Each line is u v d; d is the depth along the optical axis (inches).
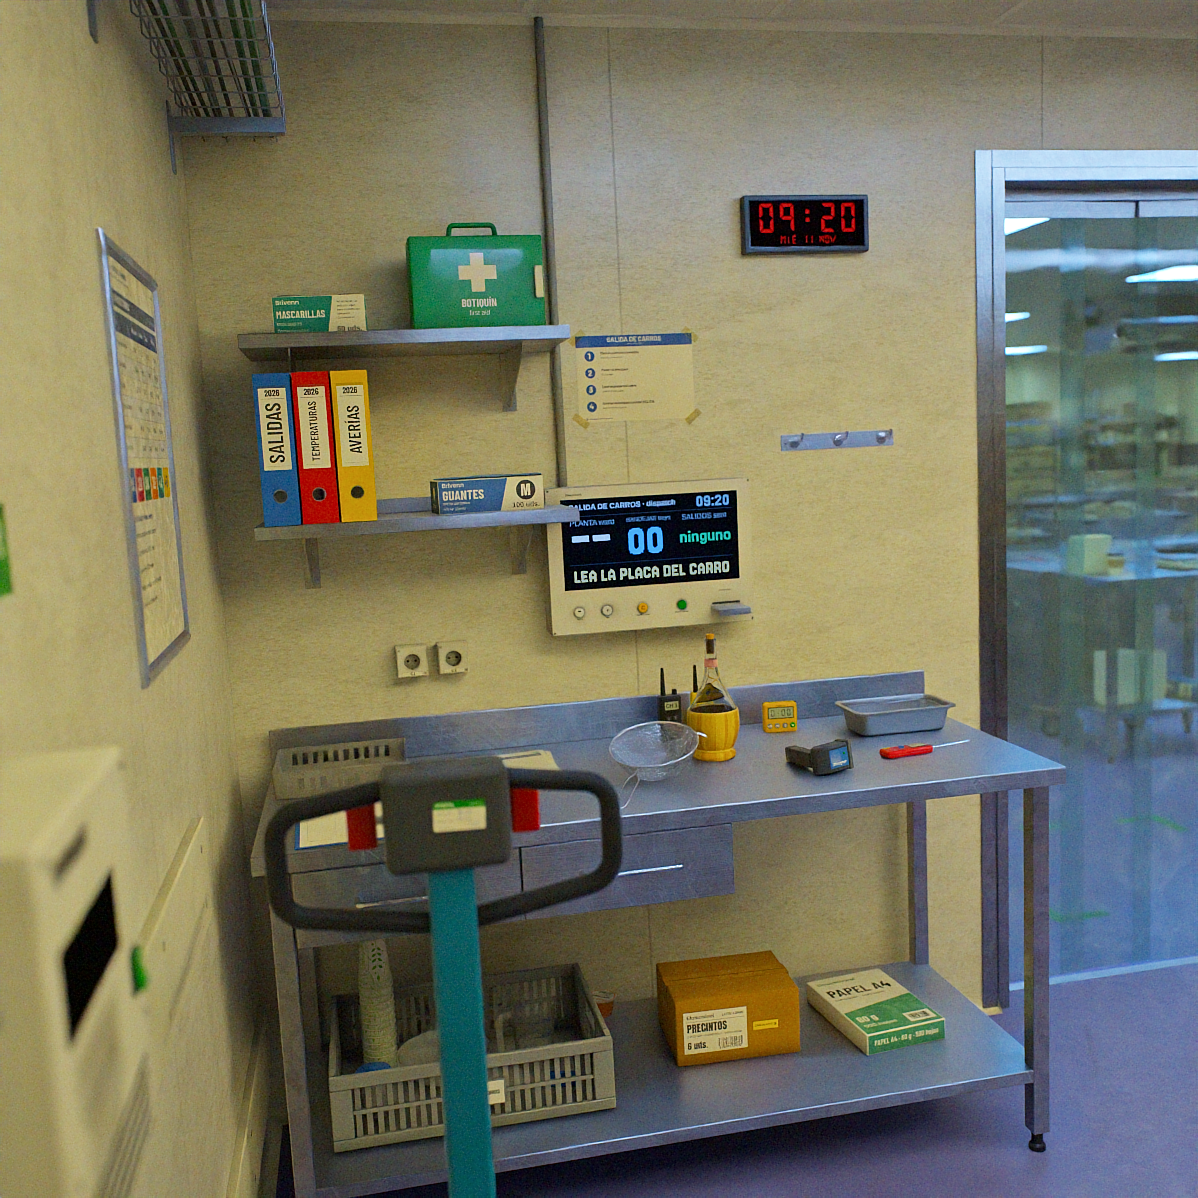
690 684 120.71
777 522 120.61
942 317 121.67
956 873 129.36
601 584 114.00
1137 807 199.11
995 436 123.86
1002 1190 100.43
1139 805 200.11
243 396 108.81
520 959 120.41
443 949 55.47
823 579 122.32
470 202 110.91
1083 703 233.53
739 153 115.49
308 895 88.86
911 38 117.65
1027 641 246.13
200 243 106.58
